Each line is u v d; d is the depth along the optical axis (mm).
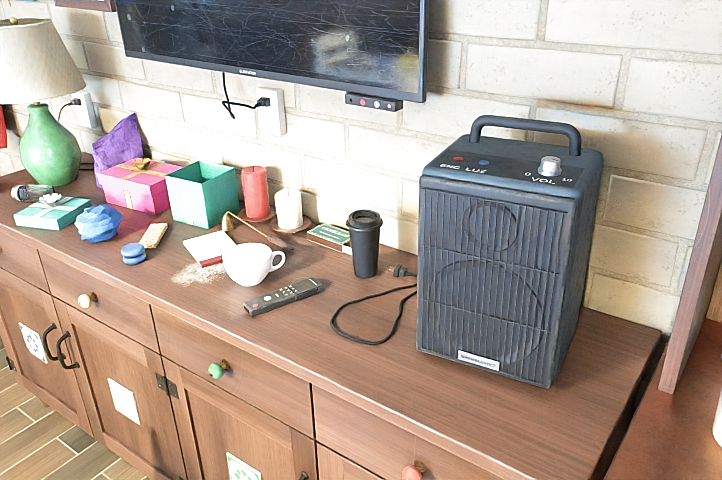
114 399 1764
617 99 1079
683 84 1007
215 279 1404
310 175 1598
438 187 959
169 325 1394
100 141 1898
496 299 987
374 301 1303
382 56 1232
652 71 1026
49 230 1657
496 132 1237
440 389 1055
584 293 1262
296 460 1292
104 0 1794
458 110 1268
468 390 1051
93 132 2156
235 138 1722
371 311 1270
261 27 1393
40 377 2092
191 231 1627
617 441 1213
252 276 1339
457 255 995
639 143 1082
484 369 1067
